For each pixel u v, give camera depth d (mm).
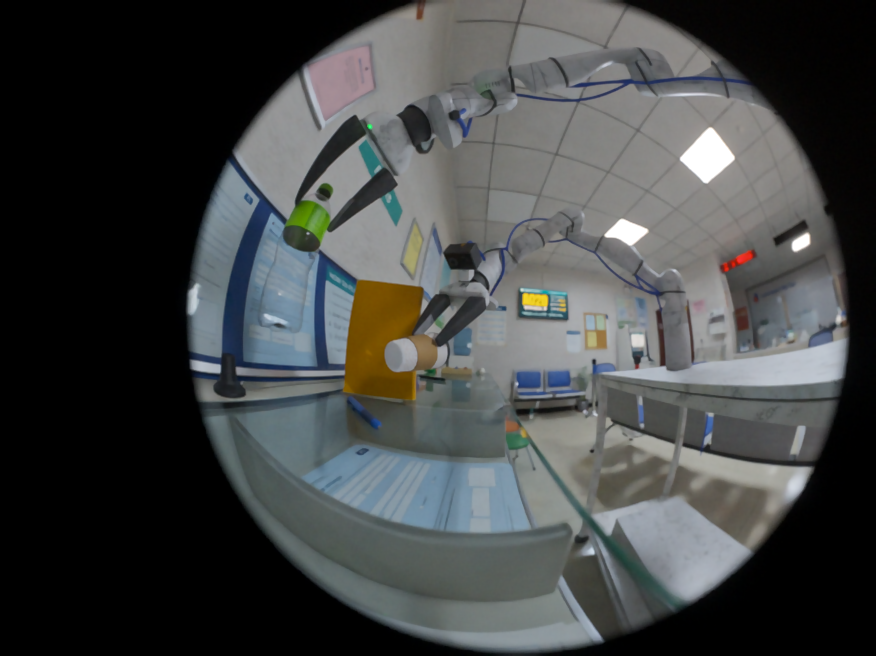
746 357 1535
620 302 3912
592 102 748
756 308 2786
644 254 2898
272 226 116
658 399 290
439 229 1595
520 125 1061
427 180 1012
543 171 1579
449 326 293
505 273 557
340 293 408
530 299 3443
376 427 138
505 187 1816
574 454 1492
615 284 4002
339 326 383
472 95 144
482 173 1604
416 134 148
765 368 119
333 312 362
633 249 533
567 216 571
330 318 345
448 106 118
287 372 157
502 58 421
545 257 3365
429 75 356
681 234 2114
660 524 254
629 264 548
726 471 458
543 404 3148
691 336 2861
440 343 279
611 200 1858
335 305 376
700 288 2652
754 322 2870
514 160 1453
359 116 209
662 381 285
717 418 489
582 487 948
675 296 464
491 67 497
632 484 842
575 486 973
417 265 1149
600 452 561
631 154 1167
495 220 2394
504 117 978
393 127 119
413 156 700
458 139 173
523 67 118
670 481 477
